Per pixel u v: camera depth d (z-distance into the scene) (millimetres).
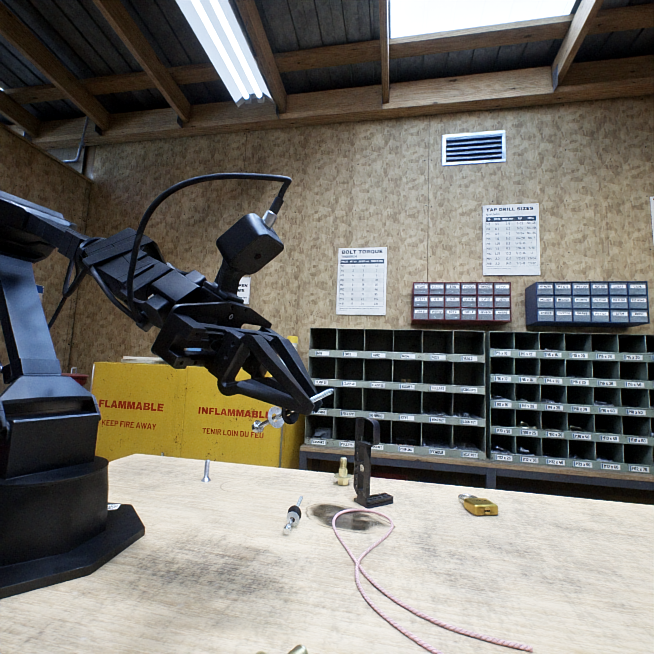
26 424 373
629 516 553
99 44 2124
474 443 1883
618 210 1950
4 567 332
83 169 2703
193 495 560
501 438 1857
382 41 1825
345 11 1878
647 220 1917
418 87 2171
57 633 267
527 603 327
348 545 421
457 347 2013
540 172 2052
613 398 1636
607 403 1681
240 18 1935
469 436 1945
